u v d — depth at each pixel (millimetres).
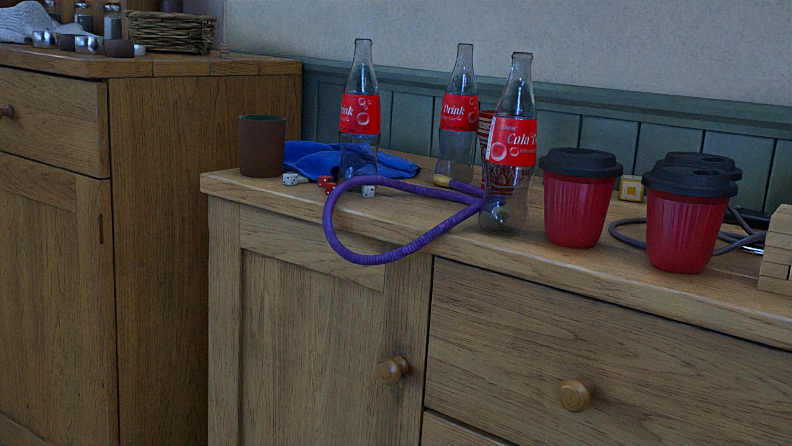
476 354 915
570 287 810
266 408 1177
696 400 764
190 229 1408
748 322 708
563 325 838
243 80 1440
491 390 910
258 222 1107
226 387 1215
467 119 1137
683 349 763
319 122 1580
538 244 875
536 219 991
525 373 878
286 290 1107
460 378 935
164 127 1320
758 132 1081
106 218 1267
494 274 881
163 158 1331
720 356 743
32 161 1359
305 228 1052
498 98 1316
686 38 1129
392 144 1476
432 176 1230
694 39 1123
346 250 928
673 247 786
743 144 1100
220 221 1158
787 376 710
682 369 767
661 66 1157
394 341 989
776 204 1087
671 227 781
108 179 1257
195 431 1519
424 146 1432
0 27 1453
